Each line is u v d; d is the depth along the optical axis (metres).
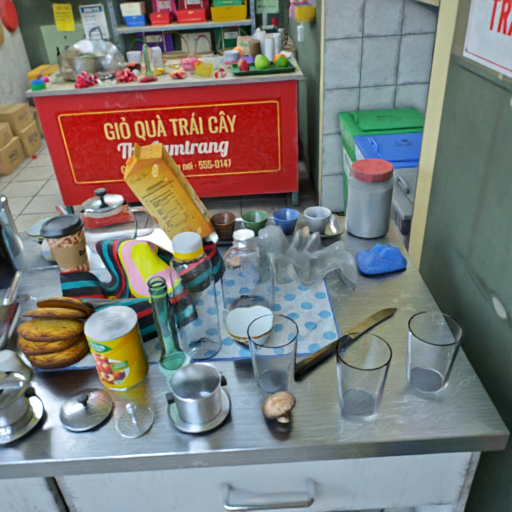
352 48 2.562
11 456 0.649
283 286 0.939
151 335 0.823
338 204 3.034
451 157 1.010
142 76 2.902
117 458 0.641
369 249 1.038
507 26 0.759
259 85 2.749
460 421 0.655
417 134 2.303
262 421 0.674
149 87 2.721
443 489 0.723
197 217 1.040
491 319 0.878
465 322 0.990
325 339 0.806
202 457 0.644
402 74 2.637
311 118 3.221
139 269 0.886
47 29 4.927
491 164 0.843
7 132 4.005
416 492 0.725
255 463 0.654
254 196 3.330
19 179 3.845
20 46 4.891
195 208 1.028
